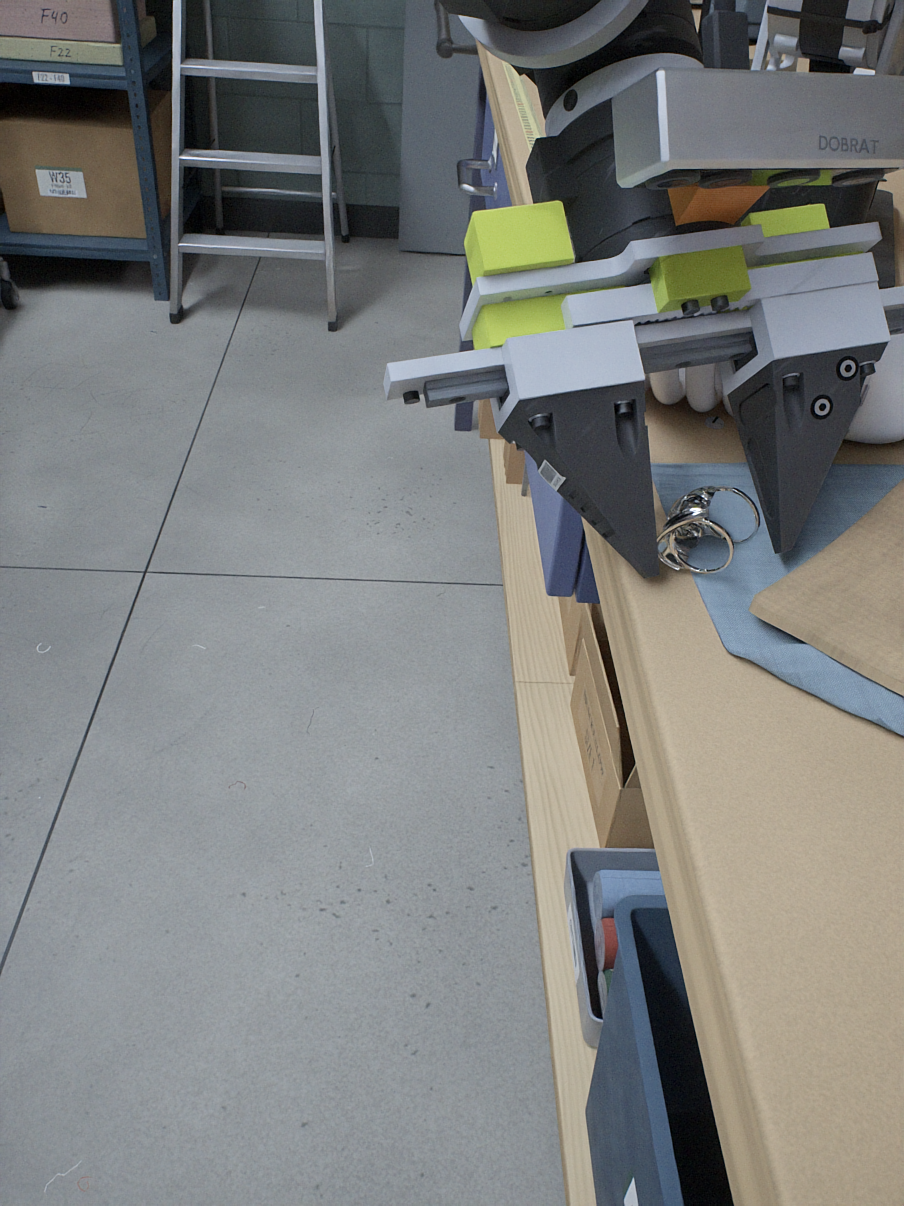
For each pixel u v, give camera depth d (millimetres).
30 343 2477
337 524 1941
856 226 333
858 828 266
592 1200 860
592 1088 873
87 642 1630
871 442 424
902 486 394
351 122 3031
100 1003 1149
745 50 277
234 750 1466
